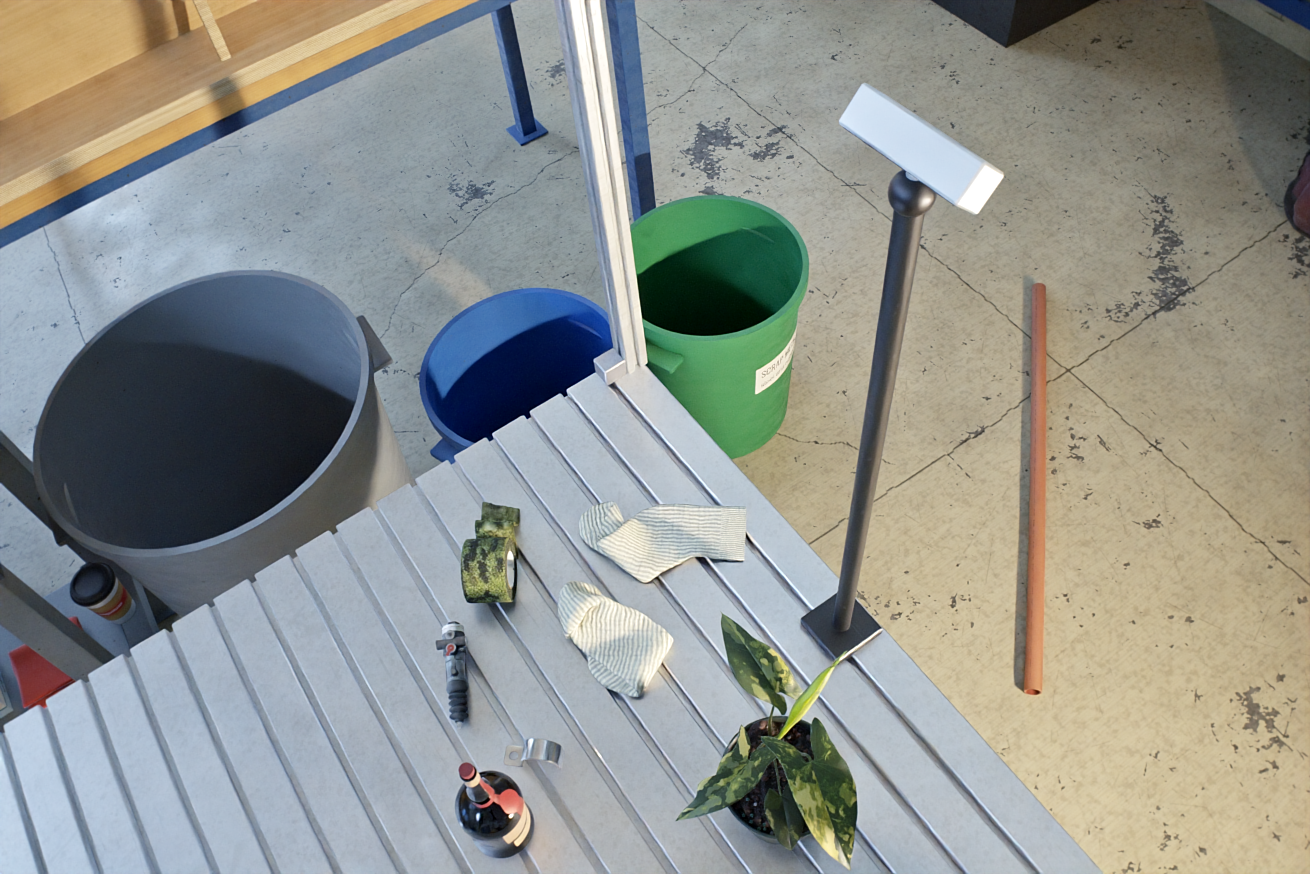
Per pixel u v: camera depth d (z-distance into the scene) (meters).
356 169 2.882
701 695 1.029
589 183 1.038
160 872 0.991
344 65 1.739
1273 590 1.909
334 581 1.146
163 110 1.577
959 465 2.139
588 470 1.195
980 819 0.933
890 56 2.927
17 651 1.878
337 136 2.978
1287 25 2.764
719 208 2.056
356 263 2.665
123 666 1.111
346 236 2.728
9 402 2.525
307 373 1.870
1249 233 2.419
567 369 2.110
